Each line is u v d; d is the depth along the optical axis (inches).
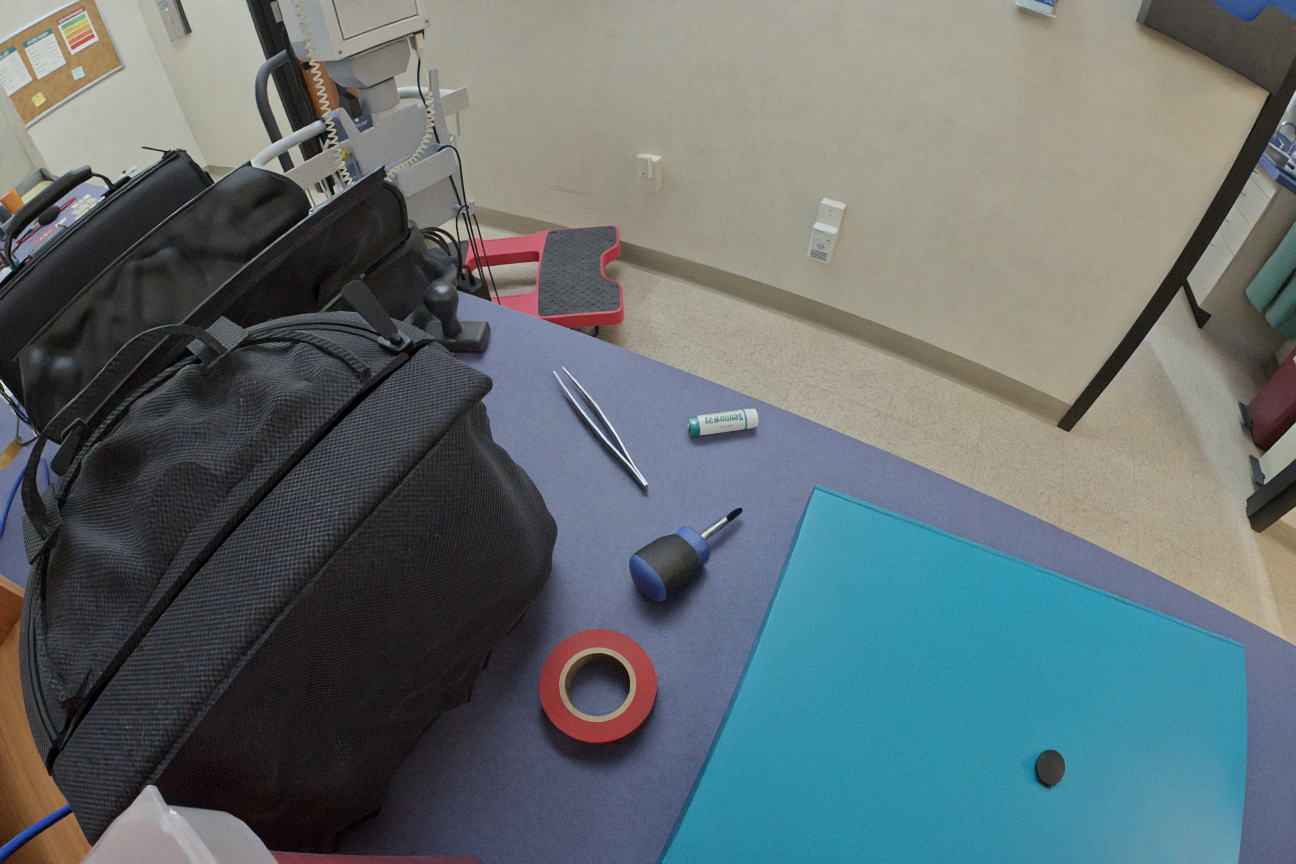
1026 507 52.49
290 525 6.31
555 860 8.97
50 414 11.32
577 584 12.61
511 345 17.53
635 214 70.76
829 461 14.51
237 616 5.53
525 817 9.49
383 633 7.38
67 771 3.98
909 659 9.56
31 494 4.94
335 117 26.94
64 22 61.05
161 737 4.52
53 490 5.66
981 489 54.14
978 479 54.92
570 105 61.34
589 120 61.99
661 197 66.52
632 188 67.54
